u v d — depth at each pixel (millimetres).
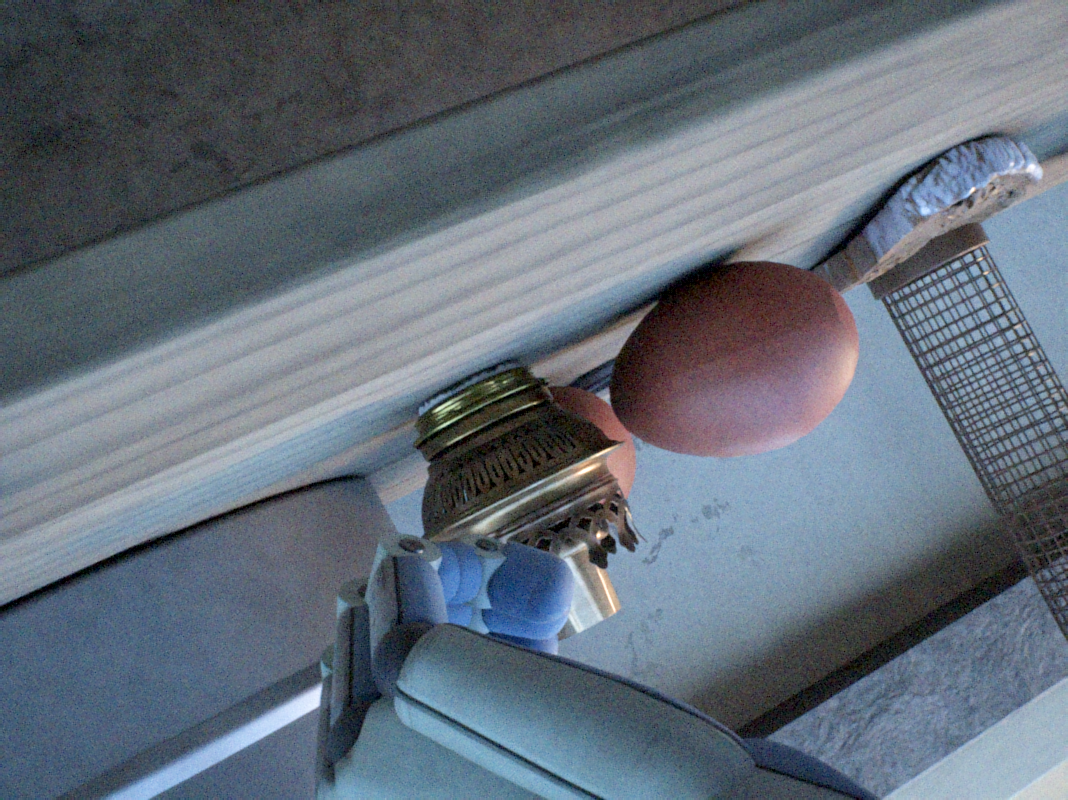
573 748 148
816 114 210
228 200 162
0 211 657
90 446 187
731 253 333
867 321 776
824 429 751
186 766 304
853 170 299
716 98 184
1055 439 791
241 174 696
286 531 350
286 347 187
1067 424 575
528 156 174
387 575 184
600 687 154
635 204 209
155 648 312
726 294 318
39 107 676
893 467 756
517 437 305
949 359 552
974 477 769
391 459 419
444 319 225
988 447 551
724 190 237
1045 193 835
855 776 653
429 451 319
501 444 305
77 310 154
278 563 342
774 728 655
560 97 178
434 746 159
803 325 311
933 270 601
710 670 697
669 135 181
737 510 724
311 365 208
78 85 684
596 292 285
